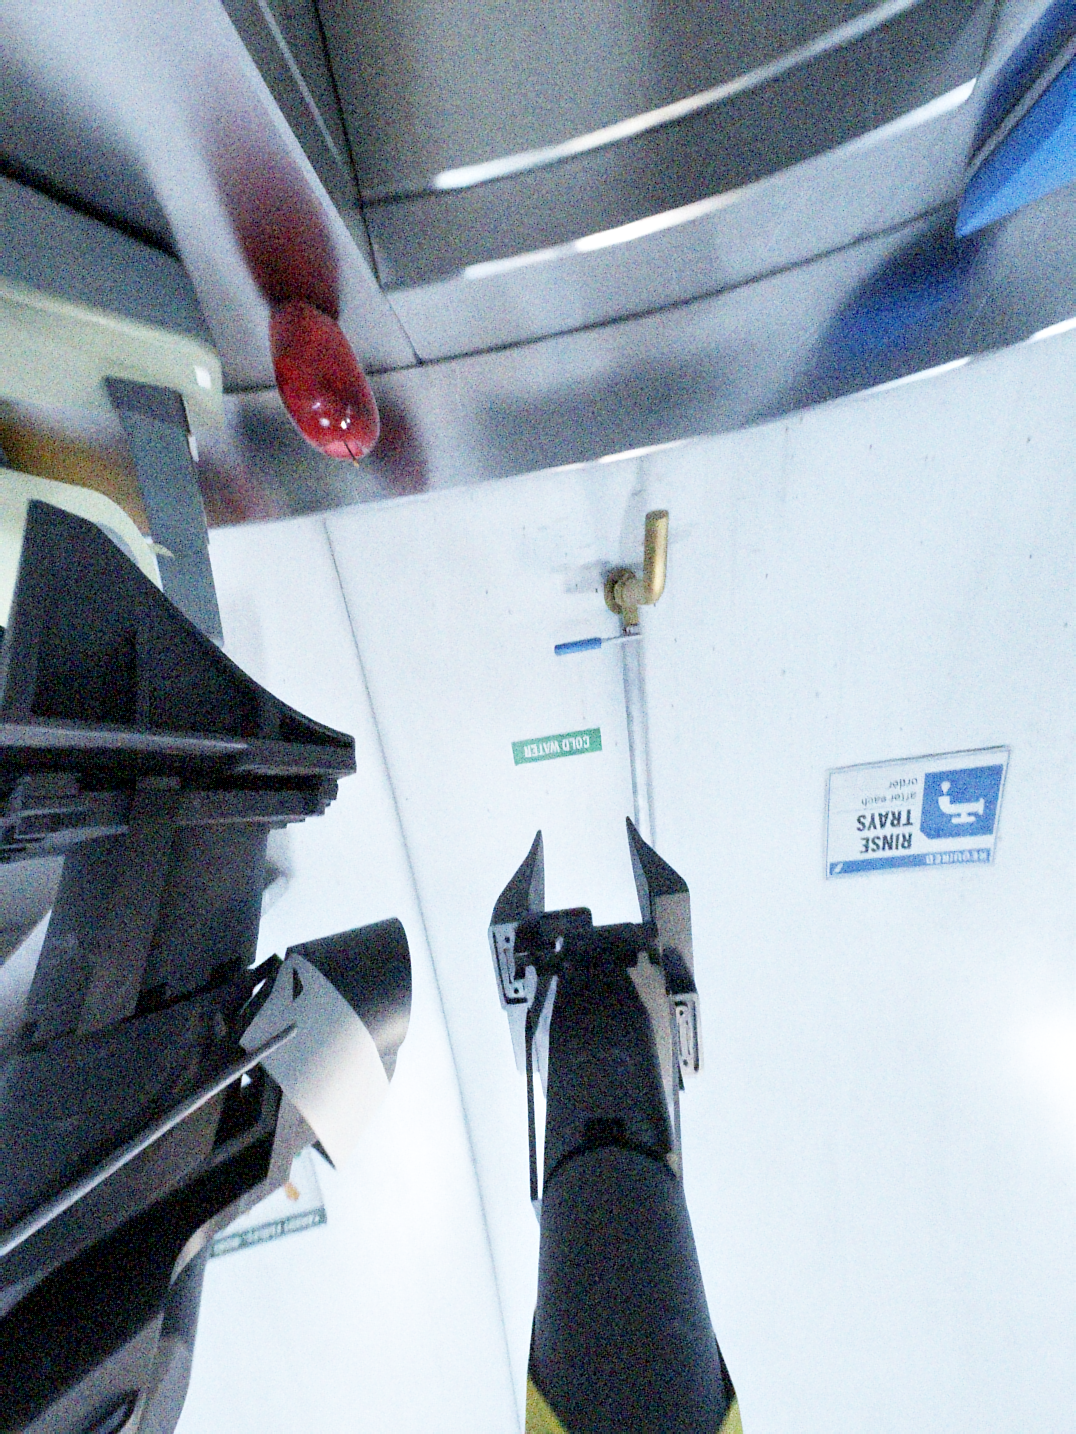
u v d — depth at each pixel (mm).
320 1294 770
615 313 385
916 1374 792
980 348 404
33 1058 142
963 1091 652
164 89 214
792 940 595
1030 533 461
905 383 412
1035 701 506
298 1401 824
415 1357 810
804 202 327
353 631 490
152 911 148
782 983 614
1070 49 294
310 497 433
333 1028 178
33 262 250
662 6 286
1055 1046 627
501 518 455
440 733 519
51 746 139
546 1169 150
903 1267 741
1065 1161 674
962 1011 618
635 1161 137
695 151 299
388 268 314
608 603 469
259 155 235
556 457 421
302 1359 802
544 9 286
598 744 521
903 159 323
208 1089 150
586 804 543
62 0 195
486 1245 751
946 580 472
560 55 290
